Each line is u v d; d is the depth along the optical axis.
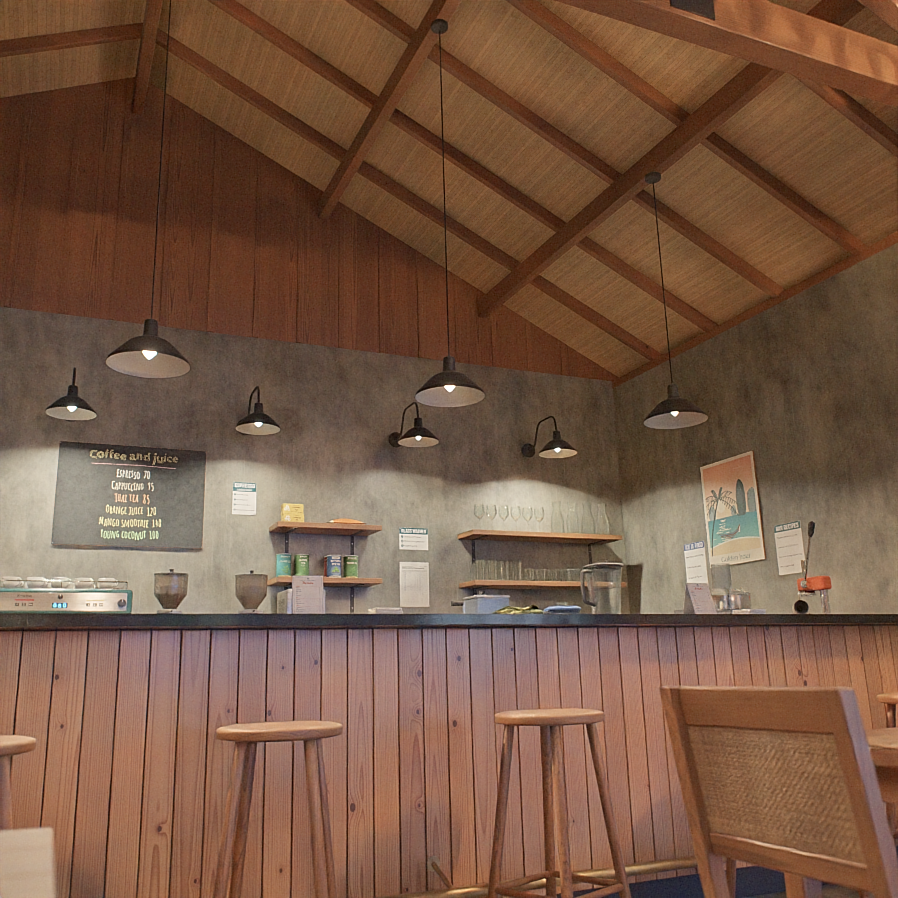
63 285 5.524
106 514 5.302
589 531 6.650
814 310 5.192
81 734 2.748
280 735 2.341
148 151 5.970
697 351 6.136
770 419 5.450
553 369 6.871
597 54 4.462
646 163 4.835
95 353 5.515
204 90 5.952
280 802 2.915
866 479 4.766
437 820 3.109
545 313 6.718
